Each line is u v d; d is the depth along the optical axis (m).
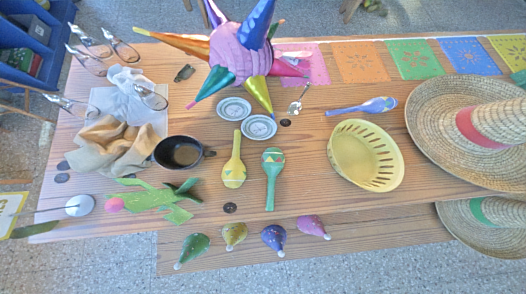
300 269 0.972
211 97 0.472
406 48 0.556
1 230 0.256
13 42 1.178
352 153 0.430
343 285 0.955
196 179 0.385
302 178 0.409
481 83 0.496
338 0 1.730
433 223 0.657
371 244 0.626
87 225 0.361
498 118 0.373
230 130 0.442
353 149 0.434
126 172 0.374
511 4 1.807
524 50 0.572
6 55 1.147
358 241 0.628
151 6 1.609
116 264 0.949
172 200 0.291
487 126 0.389
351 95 0.490
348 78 0.509
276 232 0.579
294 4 1.688
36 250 0.957
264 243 0.615
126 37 1.477
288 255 0.605
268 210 0.364
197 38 0.358
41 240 0.349
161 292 0.916
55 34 1.347
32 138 1.162
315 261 0.987
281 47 0.538
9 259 0.940
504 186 0.400
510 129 0.365
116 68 0.458
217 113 0.456
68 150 0.410
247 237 0.619
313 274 0.966
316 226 0.548
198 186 0.394
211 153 0.361
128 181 0.275
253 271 0.962
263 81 0.418
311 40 0.553
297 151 0.430
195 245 0.547
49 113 1.225
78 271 0.933
